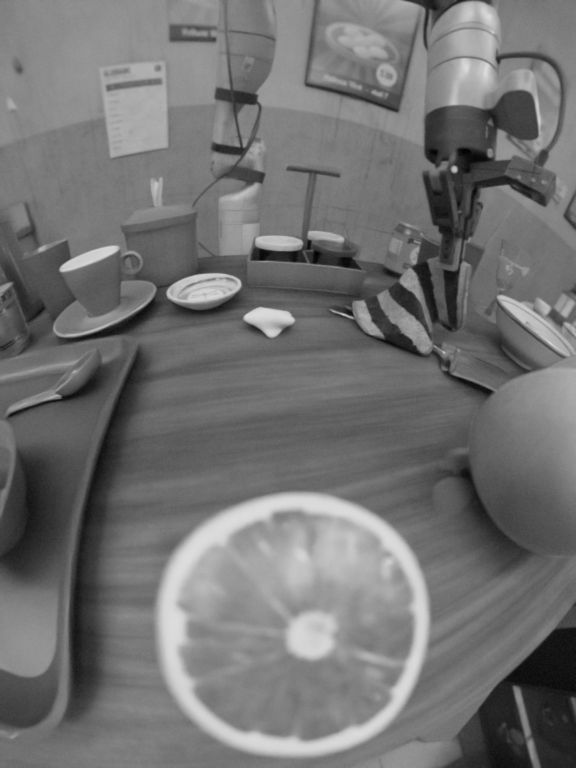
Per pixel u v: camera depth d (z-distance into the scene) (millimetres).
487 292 1248
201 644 62
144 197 585
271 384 213
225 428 181
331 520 93
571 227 806
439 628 109
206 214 716
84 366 162
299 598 76
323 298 334
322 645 69
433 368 262
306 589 78
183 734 62
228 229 420
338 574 83
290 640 68
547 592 117
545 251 981
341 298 342
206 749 59
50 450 143
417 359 268
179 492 147
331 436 187
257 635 68
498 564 134
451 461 185
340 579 82
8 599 74
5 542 74
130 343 198
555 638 432
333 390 217
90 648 79
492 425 126
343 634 72
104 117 304
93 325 234
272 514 90
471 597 121
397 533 146
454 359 267
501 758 272
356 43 255
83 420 164
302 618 73
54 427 156
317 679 62
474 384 257
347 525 93
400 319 263
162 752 53
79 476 137
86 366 164
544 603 112
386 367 249
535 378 104
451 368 253
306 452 176
